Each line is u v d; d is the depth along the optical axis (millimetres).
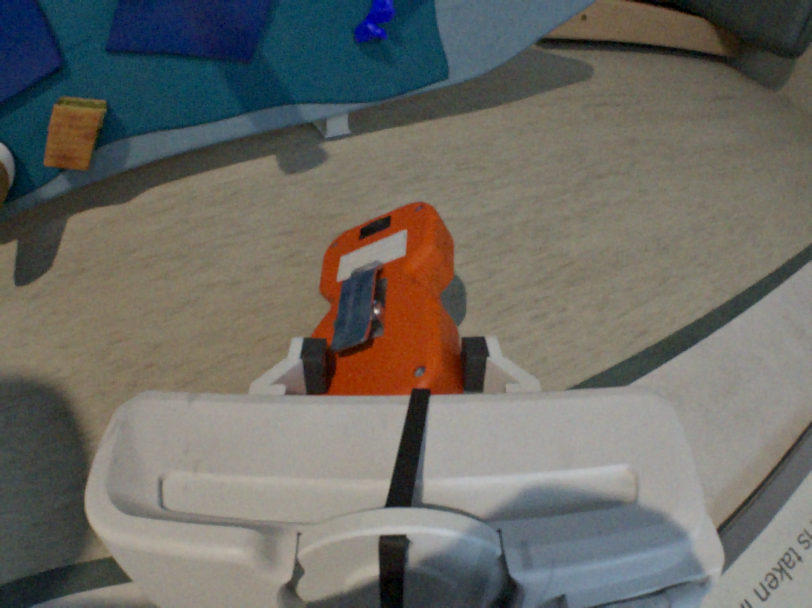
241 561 108
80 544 213
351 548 118
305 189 463
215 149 520
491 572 127
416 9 443
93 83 342
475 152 527
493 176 493
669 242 434
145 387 298
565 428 160
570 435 158
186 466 143
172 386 300
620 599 118
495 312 360
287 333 338
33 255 387
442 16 460
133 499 126
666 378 321
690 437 286
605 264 405
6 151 313
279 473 144
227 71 403
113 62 340
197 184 468
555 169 513
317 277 378
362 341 211
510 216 445
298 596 135
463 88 664
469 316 356
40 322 329
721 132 665
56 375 295
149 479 136
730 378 321
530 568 118
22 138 330
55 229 416
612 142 576
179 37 353
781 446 275
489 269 393
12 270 371
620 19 831
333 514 135
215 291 363
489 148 536
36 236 408
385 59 467
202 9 346
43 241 403
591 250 417
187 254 392
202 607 125
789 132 762
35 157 349
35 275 368
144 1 313
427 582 124
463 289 375
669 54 1004
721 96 823
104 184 473
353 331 220
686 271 405
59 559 203
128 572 120
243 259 390
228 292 363
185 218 427
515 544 123
